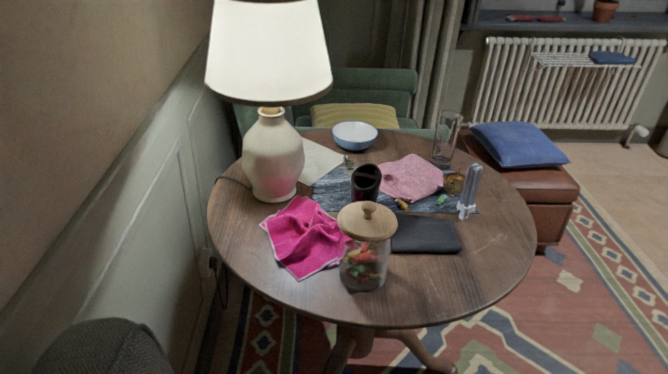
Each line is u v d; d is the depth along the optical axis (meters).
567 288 1.925
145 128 0.929
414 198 1.119
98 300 0.755
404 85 2.170
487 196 1.171
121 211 0.852
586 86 2.788
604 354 1.660
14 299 0.548
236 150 2.113
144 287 0.977
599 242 2.186
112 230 0.816
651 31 2.558
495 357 1.628
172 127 1.150
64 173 0.658
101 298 0.780
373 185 1.004
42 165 0.605
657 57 2.659
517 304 1.839
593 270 2.023
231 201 1.114
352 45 2.675
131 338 0.542
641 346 1.697
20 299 0.548
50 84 0.622
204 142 1.489
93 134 0.741
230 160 1.963
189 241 1.326
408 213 1.098
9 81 0.541
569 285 1.940
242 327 1.695
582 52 2.670
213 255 1.654
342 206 1.109
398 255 0.971
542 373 1.584
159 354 0.588
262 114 1.015
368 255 0.878
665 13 2.797
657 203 2.489
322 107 2.035
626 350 1.679
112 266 0.804
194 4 1.349
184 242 1.274
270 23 0.829
